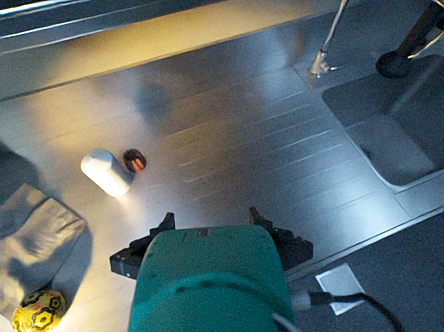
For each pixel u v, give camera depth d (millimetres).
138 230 580
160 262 154
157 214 598
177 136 702
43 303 468
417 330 1223
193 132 708
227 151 676
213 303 94
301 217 586
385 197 604
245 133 702
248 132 703
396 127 1066
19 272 532
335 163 648
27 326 447
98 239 573
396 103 1034
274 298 121
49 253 557
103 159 519
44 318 459
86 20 242
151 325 93
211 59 680
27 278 525
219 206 604
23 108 595
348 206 593
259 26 663
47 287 528
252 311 95
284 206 597
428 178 625
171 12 266
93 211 605
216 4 569
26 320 447
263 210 596
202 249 164
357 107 959
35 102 593
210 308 91
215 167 654
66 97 613
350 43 840
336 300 143
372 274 1343
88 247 565
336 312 1261
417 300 1282
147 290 129
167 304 100
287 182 626
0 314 504
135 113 745
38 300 469
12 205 601
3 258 550
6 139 652
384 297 1291
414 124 1002
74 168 662
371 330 1226
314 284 1326
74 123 690
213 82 756
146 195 621
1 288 524
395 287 1312
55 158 678
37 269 542
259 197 612
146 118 735
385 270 1351
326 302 142
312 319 1252
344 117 989
